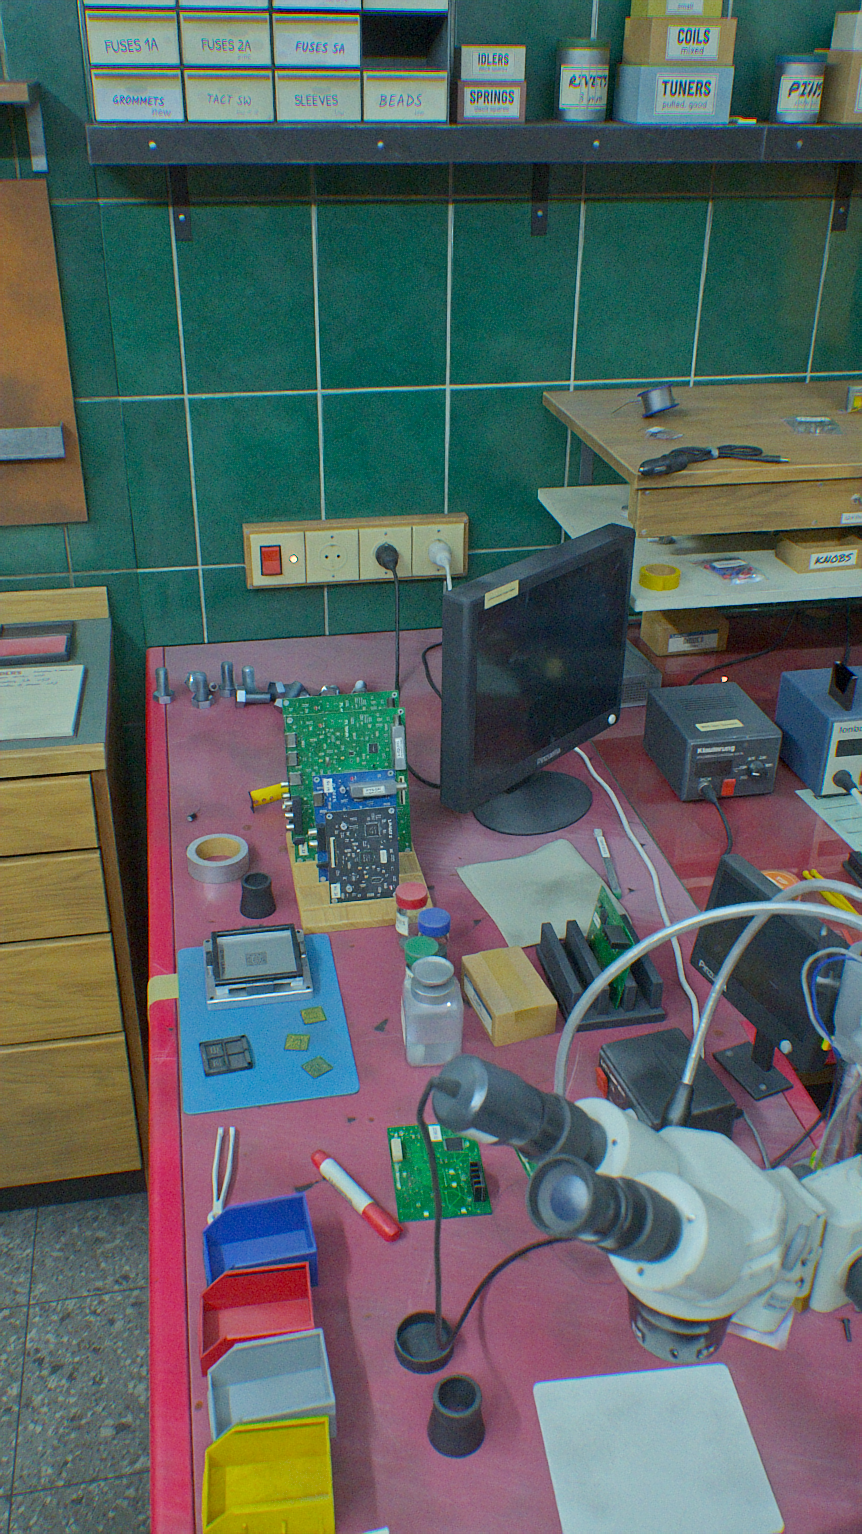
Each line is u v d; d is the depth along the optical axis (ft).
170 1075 4.096
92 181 5.891
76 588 6.753
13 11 5.527
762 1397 3.138
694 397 6.657
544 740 5.361
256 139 5.429
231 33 5.252
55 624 6.723
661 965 4.612
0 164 5.789
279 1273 3.300
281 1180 3.722
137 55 5.229
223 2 5.196
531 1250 3.515
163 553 6.762
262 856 5.205
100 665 6.314
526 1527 2.857
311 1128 3.902
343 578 6.894
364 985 4.498
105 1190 7.011
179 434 6.489
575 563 5.104
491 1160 3.797
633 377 6.793
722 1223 2.388
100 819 5.792
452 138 5.571
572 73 5.760
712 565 5.944
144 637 6.979
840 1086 3.470
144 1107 6.628
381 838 4.816
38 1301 6.461
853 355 6.967
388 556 6.732
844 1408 3.115
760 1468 2.971
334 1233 3.558
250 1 5.212
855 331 6.905
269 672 6.729
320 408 6.567
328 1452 2.859
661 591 5.671
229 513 6.728
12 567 6.660
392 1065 4.146
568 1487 2.927
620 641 5.572
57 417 6.300
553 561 5.019
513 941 4.692
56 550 6.661
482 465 6.864
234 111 5.382
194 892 4.980
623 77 5.900
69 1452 5.771
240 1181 3.718
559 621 5.151
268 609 7.021
